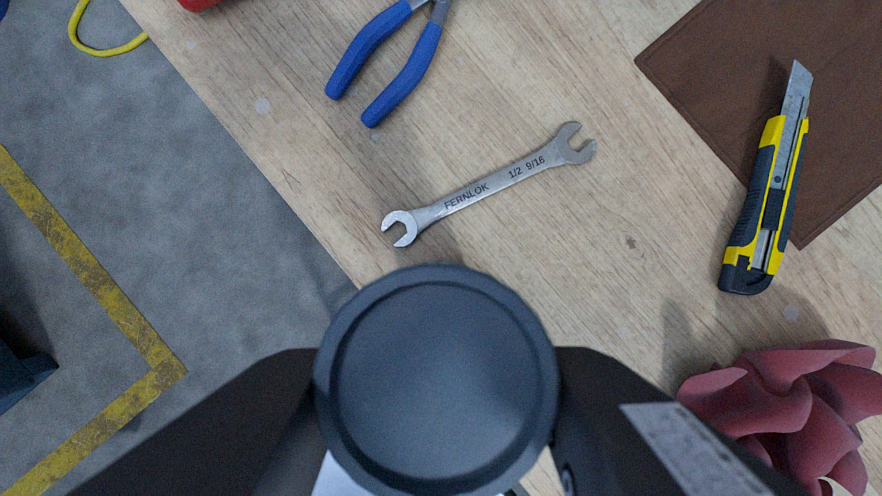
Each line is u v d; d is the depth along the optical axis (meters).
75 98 1.203
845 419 0.279
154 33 0.321
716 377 0.281
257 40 0.321
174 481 0.058
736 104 0.320
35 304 1.191
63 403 1.186
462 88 0.321
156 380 1.188
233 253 1.196
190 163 1.201
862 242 0.320
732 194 0.320
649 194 0.320
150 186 1.199
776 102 0.321
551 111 0.321
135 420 1.187
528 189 0.320
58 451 1.183
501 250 0.319
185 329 1.192
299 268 1.196
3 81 1.203
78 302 1.191
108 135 1.201
